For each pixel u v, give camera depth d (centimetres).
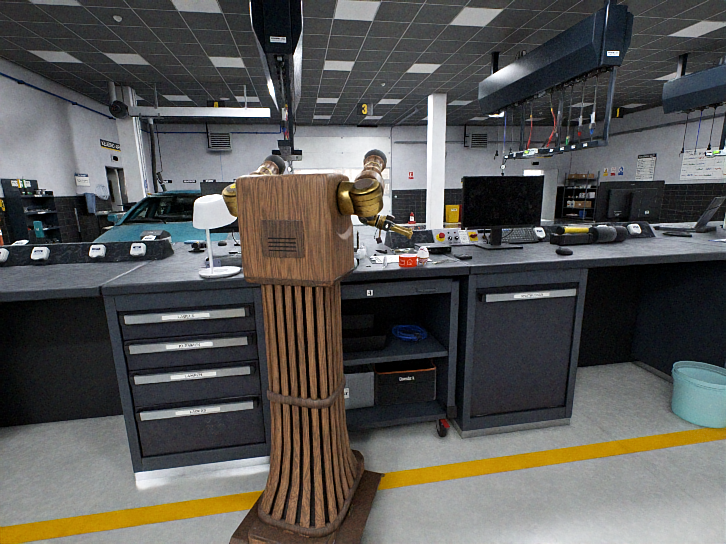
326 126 1432.2
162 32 589.5
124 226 538.9
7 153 684.8
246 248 123.2
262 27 387.4
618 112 1087.5
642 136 1284.0
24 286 162.2
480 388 206.2
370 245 262.4
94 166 977.1
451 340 197.7
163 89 908.4
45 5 499.2
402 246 246.2
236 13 532.1
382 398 214.0
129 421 176.8
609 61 451.2
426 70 802.3
